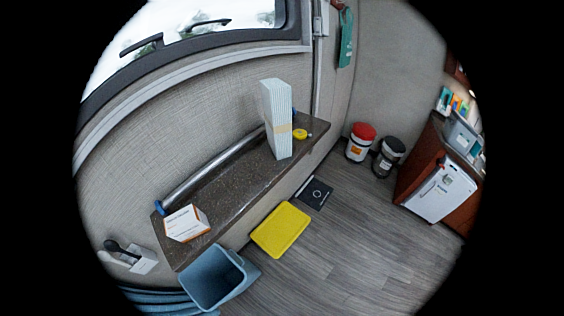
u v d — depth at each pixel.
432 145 0.688
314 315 0.570
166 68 0.190
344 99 1.276
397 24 0.491
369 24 0.691
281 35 0.355
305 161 1.127
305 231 1.107
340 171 1.530
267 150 0.442
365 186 1.356
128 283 0.172
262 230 0.925
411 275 0.566
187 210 0.237
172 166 0.314
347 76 1.069
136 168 0.223
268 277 0.843
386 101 1.136
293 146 0.448
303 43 0.451
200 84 0.279
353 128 1.384
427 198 0.758
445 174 0.545
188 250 0.231
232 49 0.285
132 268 0.184
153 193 0.284
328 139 1.399
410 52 0.607
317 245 1.008
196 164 0.380
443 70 0.424
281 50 0.358
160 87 0.178
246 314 0.595
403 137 1.200
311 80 0.650
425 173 0.737
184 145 0.322
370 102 1.284
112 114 0.115
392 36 0.628
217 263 0.681
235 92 0.373
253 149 0.450
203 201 0.324
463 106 0.381
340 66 0.723
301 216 0.983
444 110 0.608
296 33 0.392
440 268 0.412
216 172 0.391
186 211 0.235
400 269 0.663
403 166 1.296
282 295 0.728
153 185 0.279
